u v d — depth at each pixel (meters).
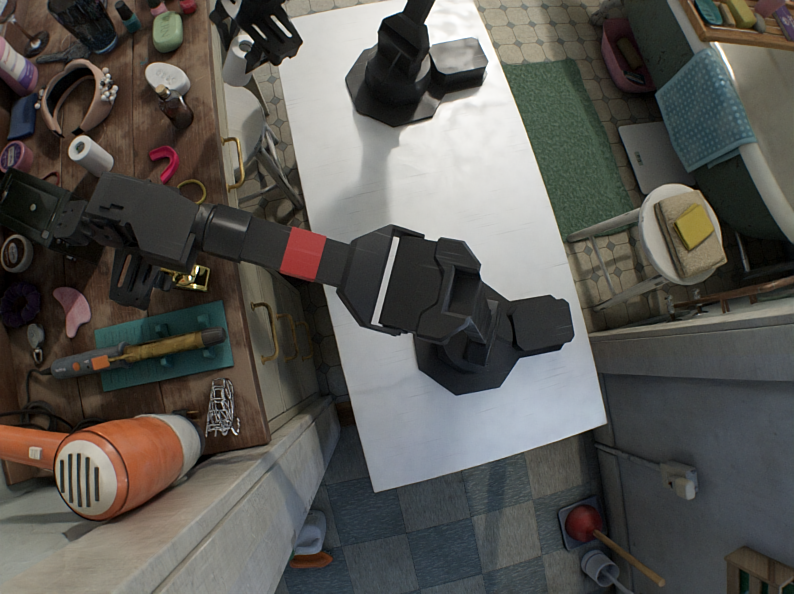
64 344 0.631
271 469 0.548
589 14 1.687
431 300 0.414
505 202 0.865
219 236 0.386
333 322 0.828
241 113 1.099
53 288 0.639
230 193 0.794
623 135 1.596
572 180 1.581
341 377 1.482
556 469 1.474
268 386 0.795
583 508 1.428
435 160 0.869
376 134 0.870
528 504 1.458
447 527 1.440
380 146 0.868
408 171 0.864
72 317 0.630
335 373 1.483
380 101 0.869
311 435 0.891
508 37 1.650
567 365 0.835
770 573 0.627
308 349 1.426
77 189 0.658
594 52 1.663
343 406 1.468
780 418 0.658
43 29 0.692
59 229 0.435
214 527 0.342
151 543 0.261
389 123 0.864
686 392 0.956
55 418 0.584
